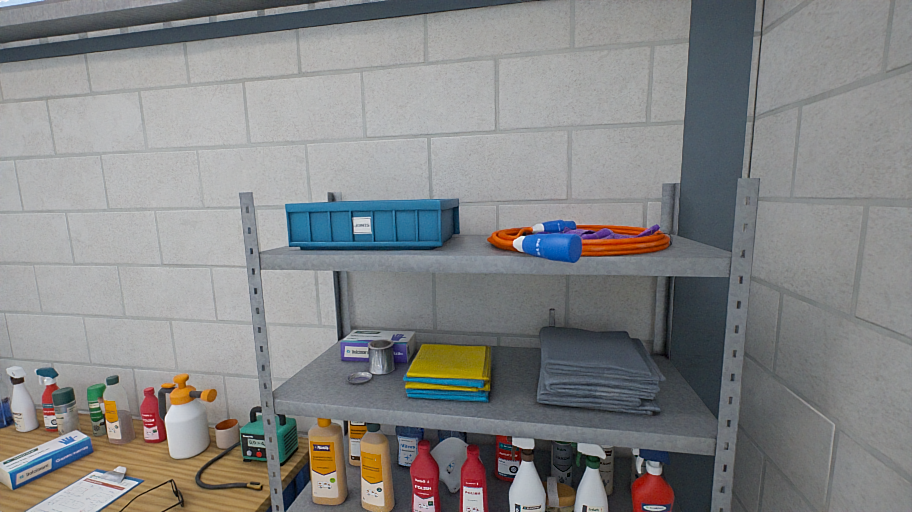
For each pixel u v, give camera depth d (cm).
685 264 77.9
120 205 159.0
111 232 161.9
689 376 125.6
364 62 131.1
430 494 107.7
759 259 109.0
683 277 121.5
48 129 160.2
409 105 130.4
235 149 145.3
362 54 130.9
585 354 98.0
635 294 125.6
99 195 160.4
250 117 142.2
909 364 65.4
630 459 131.2
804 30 91.4
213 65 141.9
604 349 100.8
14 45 165.8
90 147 157.6
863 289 74.5
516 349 131.0
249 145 144.1
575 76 119.4
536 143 124.5
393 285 141.3
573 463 129.9
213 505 122.3
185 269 157.6
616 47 116.3
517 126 124.8
